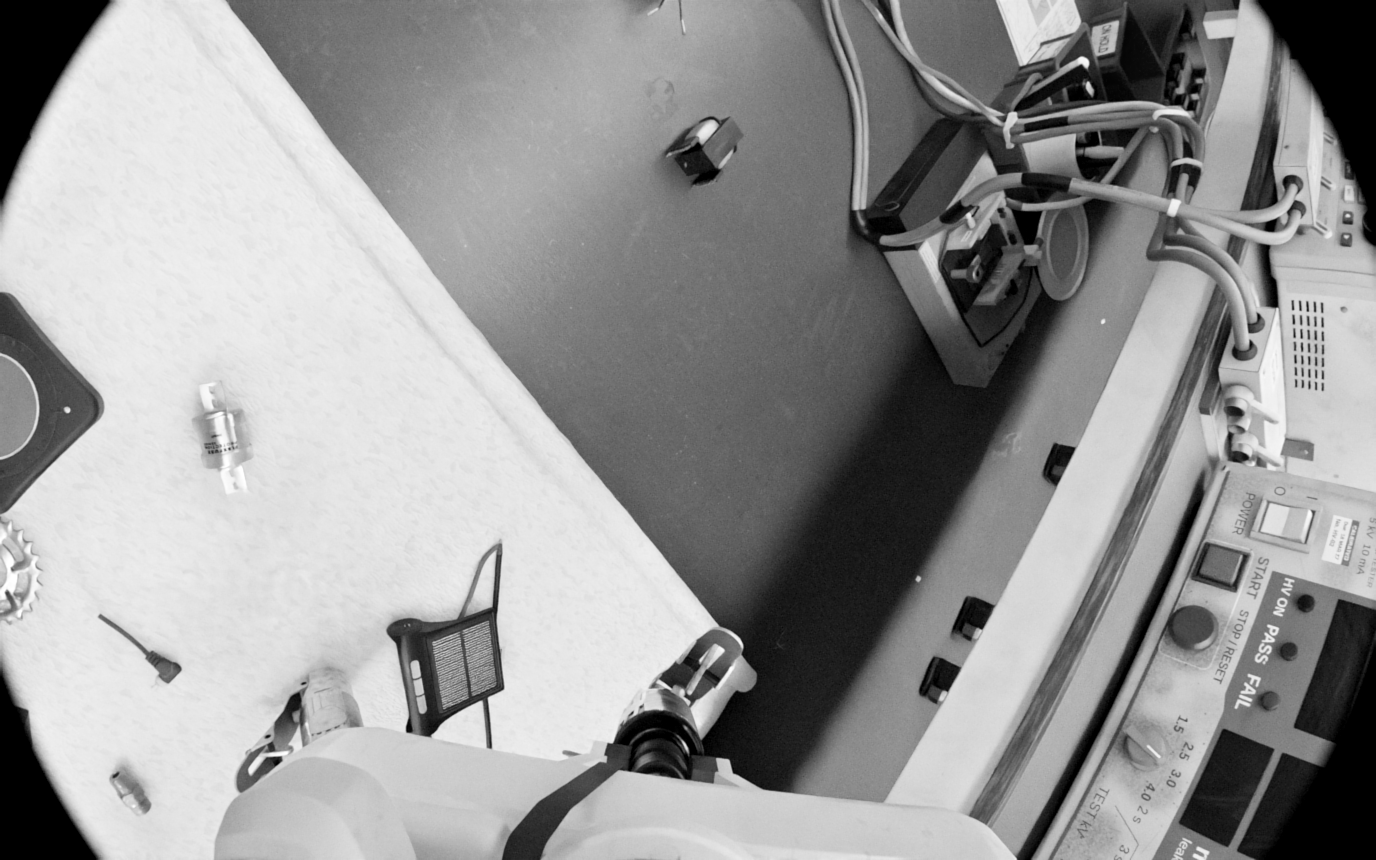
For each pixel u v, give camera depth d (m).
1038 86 0.725
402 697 0.450
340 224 0.374
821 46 0.597
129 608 0.340
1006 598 0.399
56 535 0.311
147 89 0.298
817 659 0.766
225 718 0.380
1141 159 1.059
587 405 0.528
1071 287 0.856
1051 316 0.943
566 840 0.130
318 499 0.394
